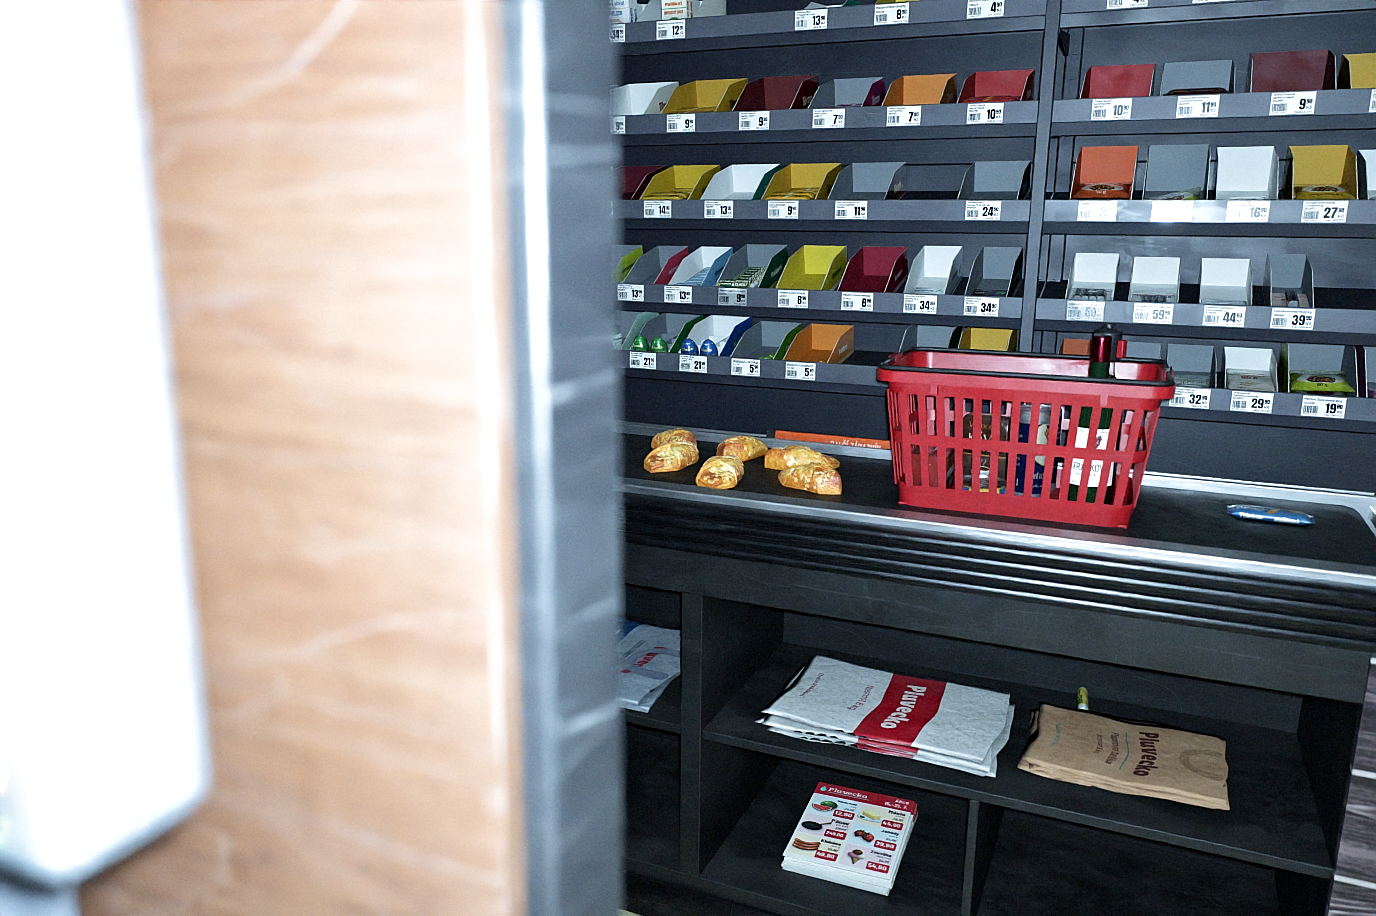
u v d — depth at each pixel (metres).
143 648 0.262
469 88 0.333
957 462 1.731
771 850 2.008
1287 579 1.415
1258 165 2.114
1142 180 2.229
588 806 0.432
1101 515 1.670
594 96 0.379
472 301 0.349
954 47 2.329
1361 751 1.420
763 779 2.230
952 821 2.112
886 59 2.394
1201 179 2.166
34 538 0.234
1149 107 1.964
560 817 0.411
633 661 2.112
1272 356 2.144
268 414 0.397
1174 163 2.173
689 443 2.092
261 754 0.438
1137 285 2.245
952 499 1.755
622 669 2.076
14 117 0.220
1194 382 2.138
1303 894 1.665
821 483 1.852
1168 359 2.261
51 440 0.234
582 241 0.382
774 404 2.678
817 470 1.884
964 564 1.577
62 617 0.241
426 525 0.376
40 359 0.230
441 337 0.357
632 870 1.983
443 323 0.355
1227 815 1.610
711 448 2.225
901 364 1.858
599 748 0.436
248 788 0.446
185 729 0.276
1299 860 1.497
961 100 2.177
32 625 0.236
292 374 0.388
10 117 0.219
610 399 0.414
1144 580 1.477
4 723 0.241
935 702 1.940
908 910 1.836
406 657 0.393
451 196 0.344
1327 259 2.121
